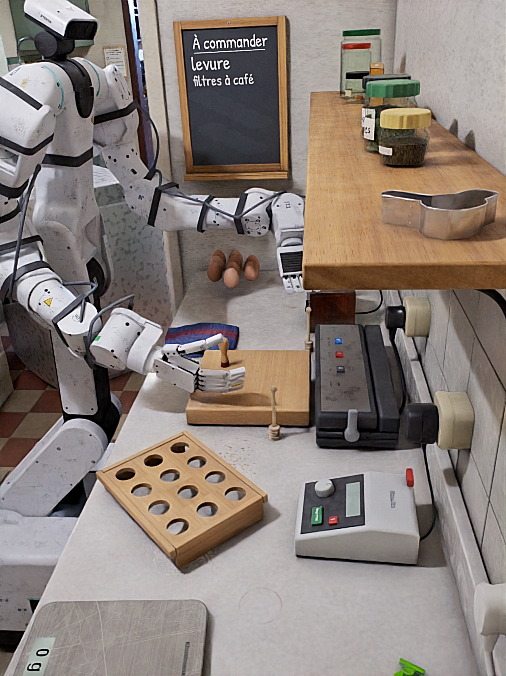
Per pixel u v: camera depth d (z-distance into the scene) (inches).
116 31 233.29
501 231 19.63
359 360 48.27
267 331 60.27
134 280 118.71
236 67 65.94
